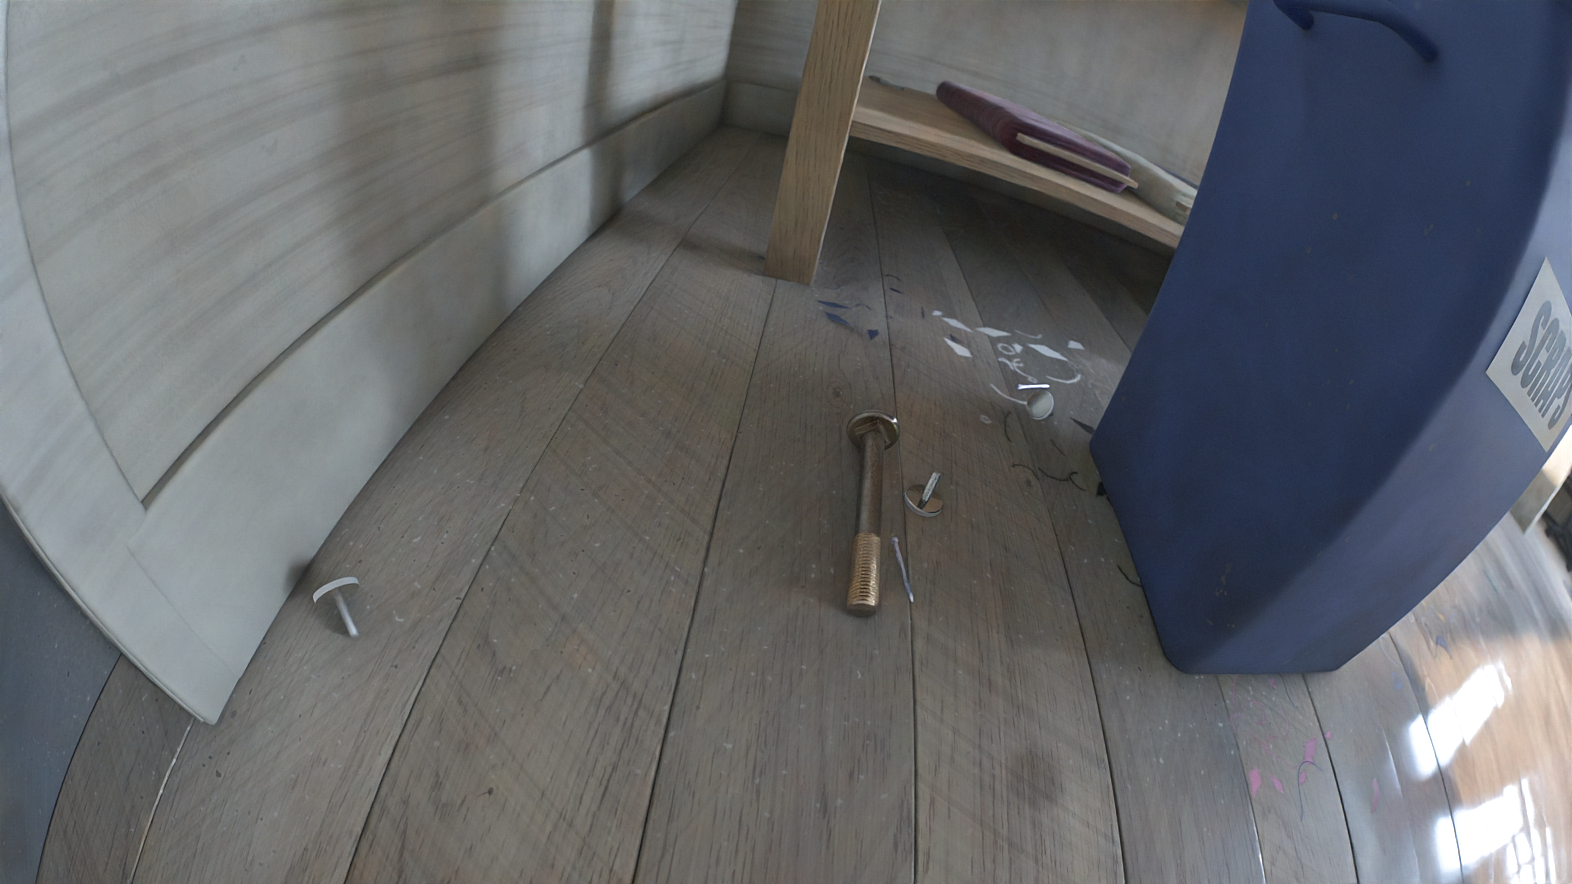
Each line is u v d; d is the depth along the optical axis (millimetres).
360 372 297
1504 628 424
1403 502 195
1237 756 278
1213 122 1110
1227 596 289
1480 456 162
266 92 164
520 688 258
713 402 464
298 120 194
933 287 738
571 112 527
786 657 305
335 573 273
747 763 255
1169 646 336
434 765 214
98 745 122
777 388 494
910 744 276
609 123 643
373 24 215
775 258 641
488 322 461
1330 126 206
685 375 484
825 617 330
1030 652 332
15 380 63
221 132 147
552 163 513
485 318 454
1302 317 250
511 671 264
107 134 84
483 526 328
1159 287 1084
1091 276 980
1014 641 337
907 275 750
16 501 65
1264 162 276
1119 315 851
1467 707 296
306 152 209
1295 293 256
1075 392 604
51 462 84
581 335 502
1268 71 254
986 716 294
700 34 914
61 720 111
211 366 183
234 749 174
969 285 775
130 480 136
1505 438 148
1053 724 294
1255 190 289
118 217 105
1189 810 249
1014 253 956
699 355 510
